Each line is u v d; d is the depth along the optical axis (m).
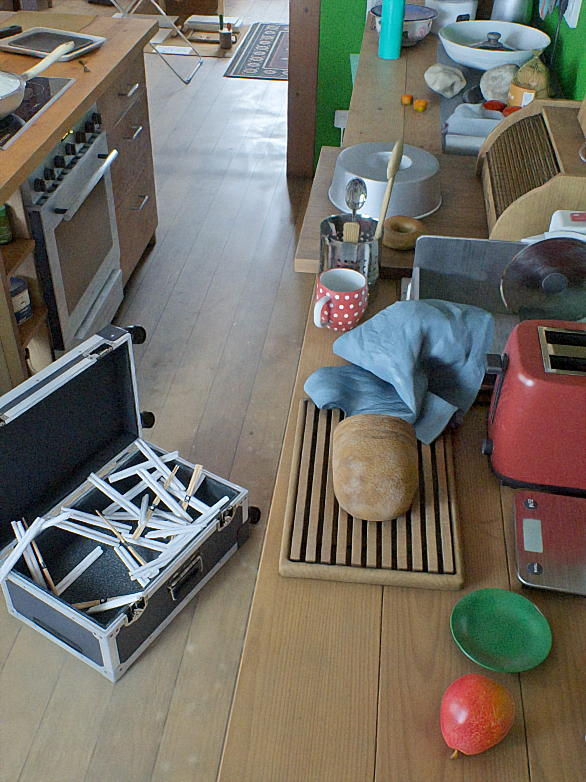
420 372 1.262
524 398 1.079
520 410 1.092
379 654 0.959
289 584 1.034
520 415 1.096
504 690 0.851
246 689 0.919
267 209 3.956
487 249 1.353
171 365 2.967
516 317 1.410
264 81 5.412
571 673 0.944
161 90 5.234
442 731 0.860
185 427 2.704
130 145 3.101
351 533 1.094
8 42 2.895
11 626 2.091
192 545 2.075
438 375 1.302
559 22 2.512
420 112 2.348
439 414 1.226
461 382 1.297
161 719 1.903
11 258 2.232
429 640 0.974
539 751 0.870
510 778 0.847
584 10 2.327
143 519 2.144
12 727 1.880
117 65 2.777
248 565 2.261
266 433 2.689
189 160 4.389
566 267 1.357
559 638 0.980
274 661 0.948
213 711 1.922
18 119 2.345
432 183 1.751
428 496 1.127
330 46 3.834
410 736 0.880
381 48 2.719
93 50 2.884
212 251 3.625
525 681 0.935
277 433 2.690
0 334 2.105
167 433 2.679
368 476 1.058
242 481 2.514
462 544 1.092
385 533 1.073
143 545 2.195
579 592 1.004
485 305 1.418
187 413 2.760
